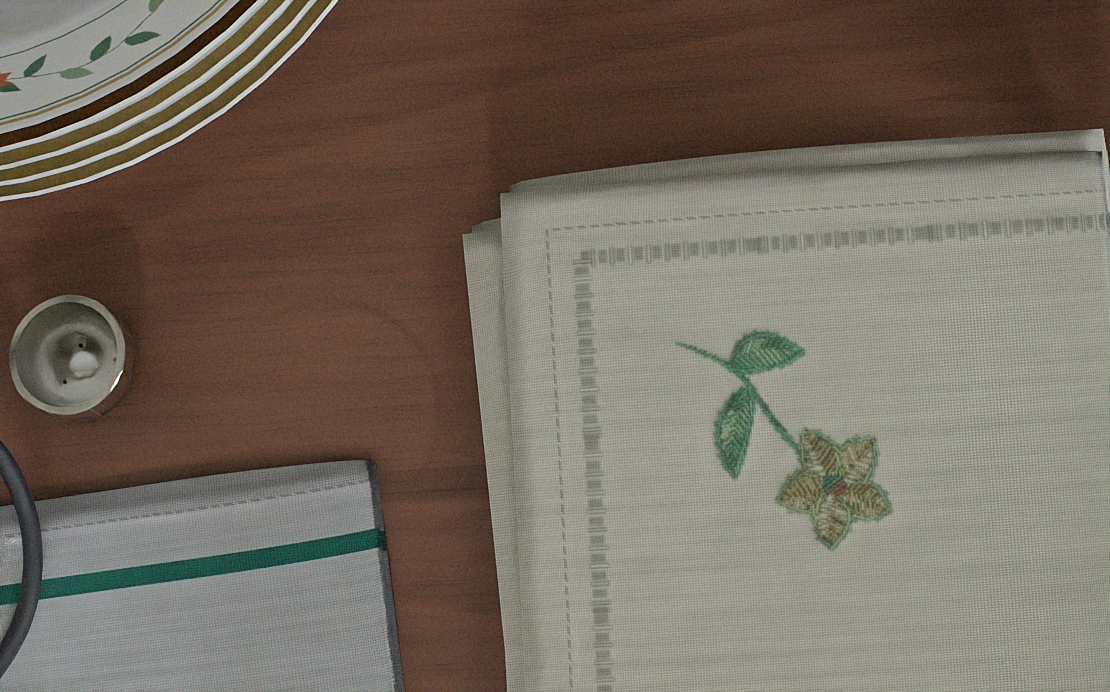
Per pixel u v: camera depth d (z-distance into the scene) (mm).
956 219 553
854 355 551
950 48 619
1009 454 546
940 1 622
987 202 554
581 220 563
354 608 602
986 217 553
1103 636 538
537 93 627
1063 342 548
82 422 622
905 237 553
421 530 608
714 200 560
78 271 630
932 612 542
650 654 547
